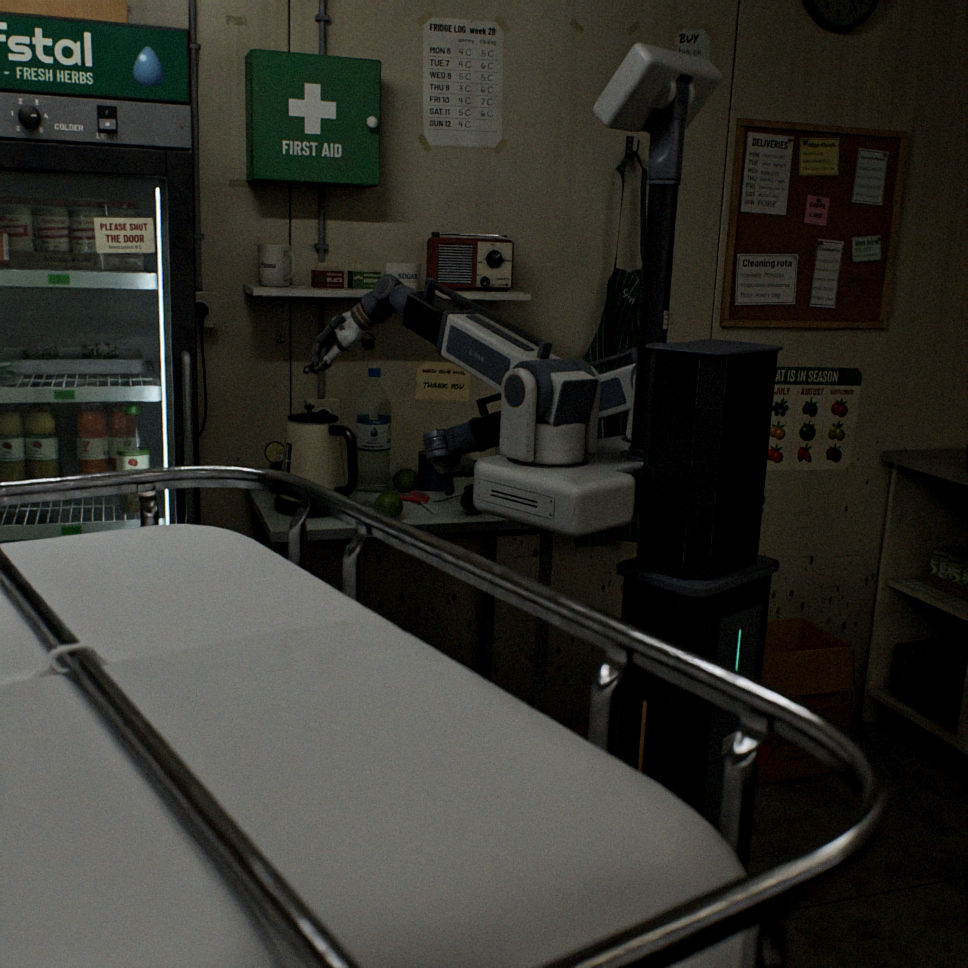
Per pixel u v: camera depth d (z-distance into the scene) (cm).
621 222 289.8
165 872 57.0
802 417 322.0
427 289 217.7
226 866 59.2
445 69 265.8
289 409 272.7
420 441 285.6
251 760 69.4
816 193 305.3
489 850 60.7
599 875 60.5
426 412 284.4
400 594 293.7
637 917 59.4
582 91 278.2
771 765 308.9
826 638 321.0
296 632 91.9
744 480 187.0
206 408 259.1
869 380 326.7
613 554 312.1
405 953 53.4
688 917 49.0
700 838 66.7
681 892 61.7
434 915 55.7
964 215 324.2
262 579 105.8
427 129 267.7
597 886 59.9
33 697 77.5
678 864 63.3
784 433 321.2
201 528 123.5
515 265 283.0
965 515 345.6
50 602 97.0
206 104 250.5
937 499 340.5
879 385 328.3
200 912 53.8
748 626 192.7
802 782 310.8
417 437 285.1
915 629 349.7
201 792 62.5
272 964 51.3
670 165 186.2
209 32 247.3
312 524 238.7
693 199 295.0
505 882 58.6
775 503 325.9
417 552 111.8
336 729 74.2
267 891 53.8
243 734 72.9
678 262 297.8
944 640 347.3
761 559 198.4
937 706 325.9
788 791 305.3
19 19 177.3
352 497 264.8
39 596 94.7
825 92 300.3
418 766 69.4
